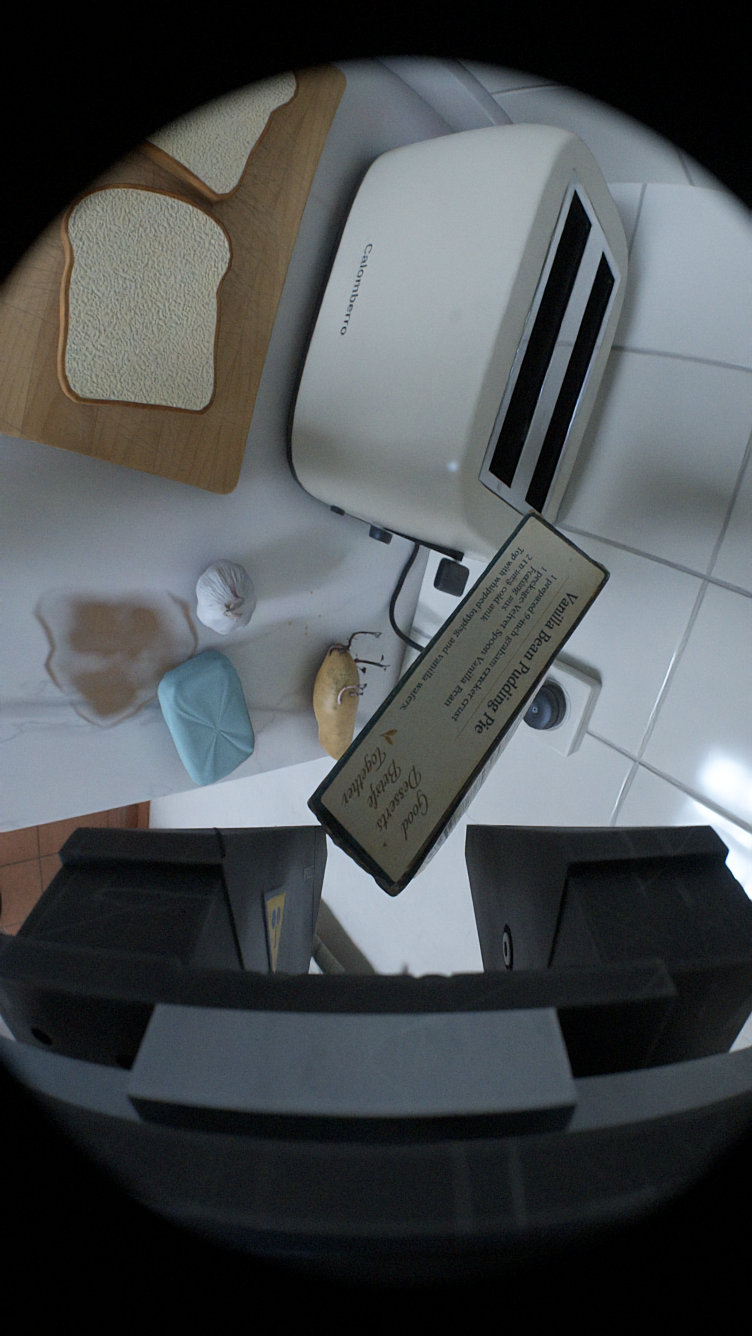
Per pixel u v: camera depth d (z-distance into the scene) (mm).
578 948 57
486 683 135
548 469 357
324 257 348
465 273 262
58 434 252
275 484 394
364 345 313
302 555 440
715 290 346
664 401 385
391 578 541
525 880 81
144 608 349
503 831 99
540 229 248
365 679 571
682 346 370
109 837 62
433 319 276
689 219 350
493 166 252
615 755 432
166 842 62
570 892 61
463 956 571
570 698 425
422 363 280
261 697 464
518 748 501
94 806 371
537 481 363
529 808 496
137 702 371
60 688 321
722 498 360
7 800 315
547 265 262
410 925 631
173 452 307
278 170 280
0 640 280
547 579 143
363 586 513
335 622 501
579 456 441
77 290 221
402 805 128
